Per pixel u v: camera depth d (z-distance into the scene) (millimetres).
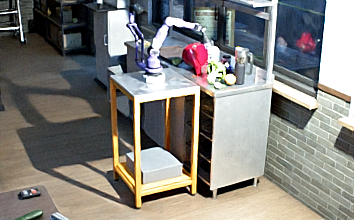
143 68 3421
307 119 3357
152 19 5356
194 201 3555
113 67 5037
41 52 7256
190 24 3344
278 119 3643
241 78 3375
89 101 5394
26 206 2151
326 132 3205
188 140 3795
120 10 5396
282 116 3597
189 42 4401
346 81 2975
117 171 3701
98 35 5716
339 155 3126
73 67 6561
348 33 2894
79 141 4447
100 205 3470
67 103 5323
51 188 3659
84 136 4549
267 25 3684
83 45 7264
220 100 3291
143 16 5441
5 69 6446
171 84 3357
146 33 5442
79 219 3292
